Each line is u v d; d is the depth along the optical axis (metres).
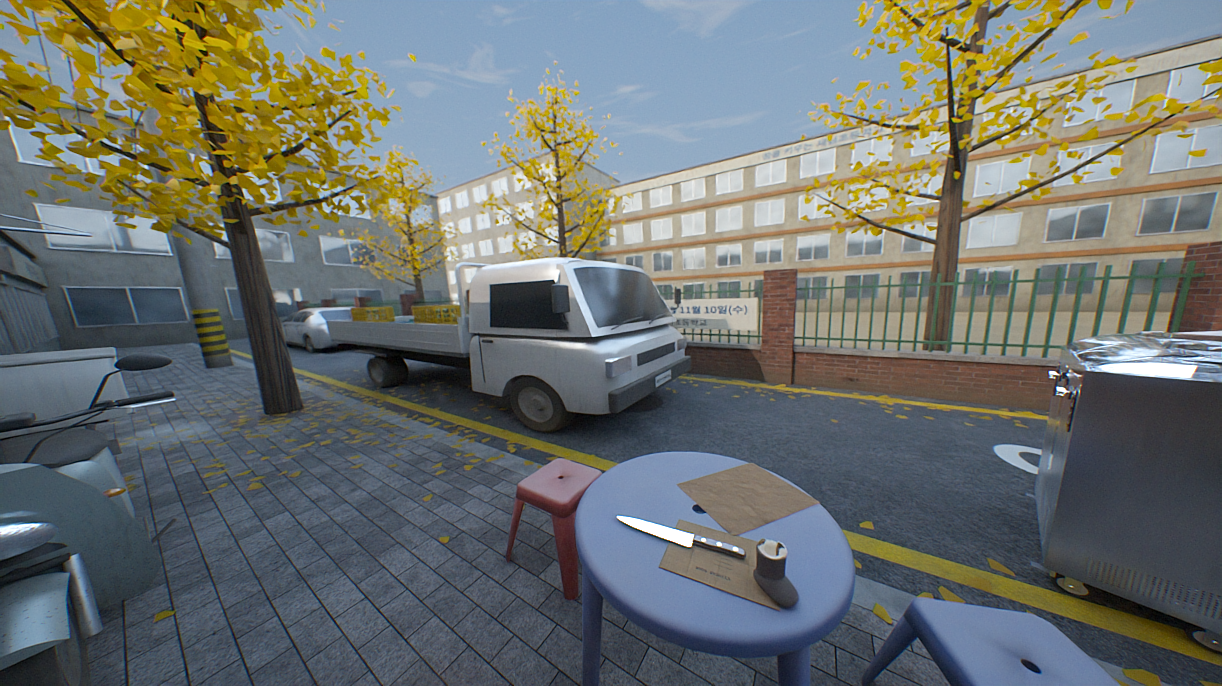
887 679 0.914
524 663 0.981
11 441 1.317
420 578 1.296
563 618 1.116
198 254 5.946
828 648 0.998
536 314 2.501
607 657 0.991
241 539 1.544
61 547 0.935
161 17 1.885
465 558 1.391
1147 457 0.977
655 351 2.824
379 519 1.660
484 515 1.668
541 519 1.625
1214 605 0.929
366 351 4.293
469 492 1.874
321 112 3.001
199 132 3.273
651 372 2.794
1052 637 0.695
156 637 1.091
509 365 2.715
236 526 1.638
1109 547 1.052
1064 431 1.179
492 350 2.835
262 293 3.244
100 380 1.542
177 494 1.939
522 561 1.366
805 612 0.597
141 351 9.093
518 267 2.664
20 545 0.844
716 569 0.693
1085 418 1.052
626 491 0.987
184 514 1.747
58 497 0.910
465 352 3.040
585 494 0.980
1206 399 0.895
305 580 1.302
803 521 0.835
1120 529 1.031
